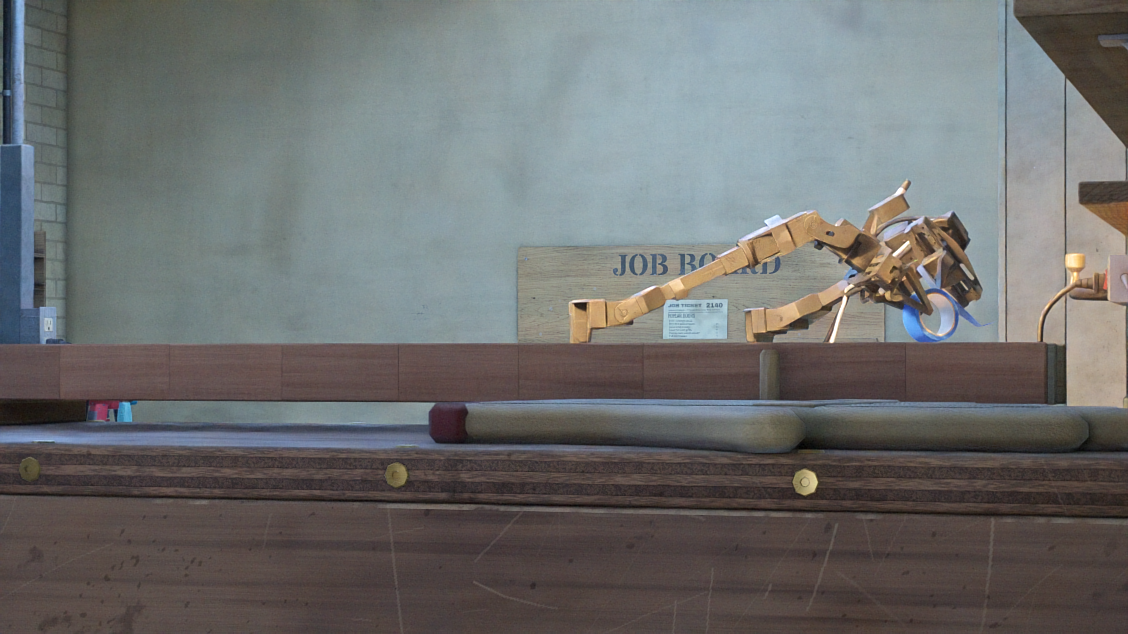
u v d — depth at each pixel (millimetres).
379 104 7961
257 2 8109
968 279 3476
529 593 753
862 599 720
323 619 775
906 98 7402
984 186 7321
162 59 8219
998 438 738
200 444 802
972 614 709
